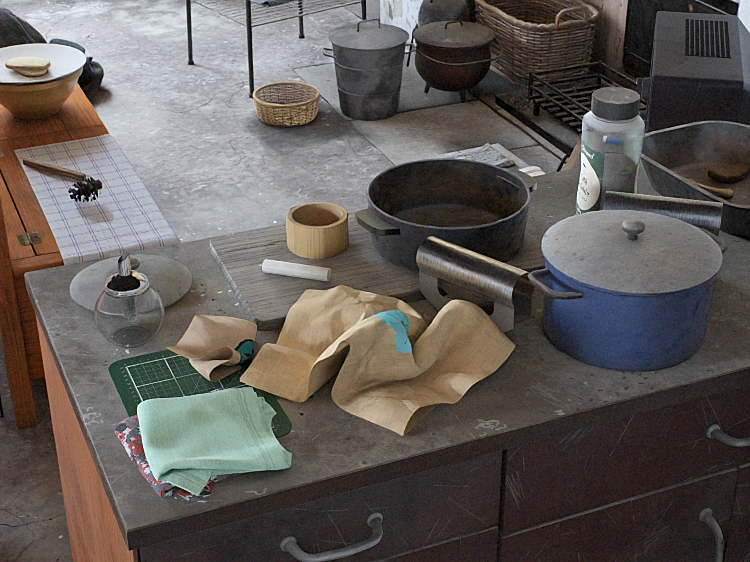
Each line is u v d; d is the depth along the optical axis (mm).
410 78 5099
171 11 5854
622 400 1610
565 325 1674
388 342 1596
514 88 5004
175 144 4534
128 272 1681
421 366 1619
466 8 5040
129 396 1612
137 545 1410
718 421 1730
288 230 1899
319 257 1891
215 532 1473
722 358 1690
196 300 1825
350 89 4666
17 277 2891
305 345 1707
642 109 4360
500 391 1624
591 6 4995
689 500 1780
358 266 1873
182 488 1433
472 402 1604
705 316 1675
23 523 2762
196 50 5395
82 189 3134
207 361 1642
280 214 4050
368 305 1733
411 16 5356
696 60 2563
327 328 1708
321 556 1498
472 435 1544
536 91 4641
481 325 1670
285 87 4820
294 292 1808
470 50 4718
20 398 3019
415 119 4731
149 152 4475
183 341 1676
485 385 1636
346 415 1580
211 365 1624
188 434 1514
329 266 1874
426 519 1597
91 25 5681
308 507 1511
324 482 1475
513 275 1666
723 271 1894
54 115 3653
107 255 2934
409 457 1510
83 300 1800
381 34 4617
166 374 1655
